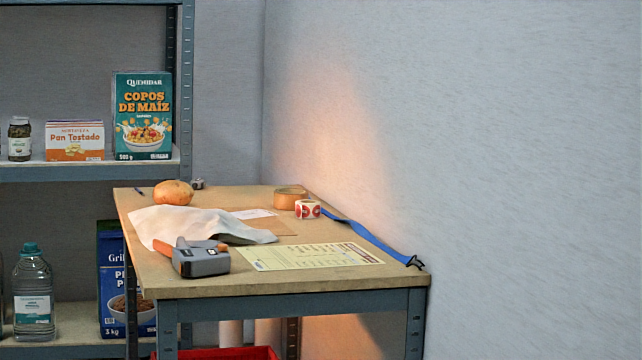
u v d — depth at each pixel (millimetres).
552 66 1447
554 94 1444
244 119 3574
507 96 1605
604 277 1311
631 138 1237
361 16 2381
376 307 1961
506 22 1597
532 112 1518
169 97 2985
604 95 1301
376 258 2075
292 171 3130
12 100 3311
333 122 2649
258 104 3578
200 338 3688
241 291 1844
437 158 1920
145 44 3413
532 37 1507
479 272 1732
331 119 2668
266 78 3498
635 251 1233
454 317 1847
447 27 1849
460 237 1815
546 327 1481
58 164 2897
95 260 3511
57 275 3479
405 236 2110
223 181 3596
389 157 2203
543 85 1478
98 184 3461
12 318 3227
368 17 2327
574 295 1395
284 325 3292
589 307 1352
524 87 1542
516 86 1570
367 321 2386
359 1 2394
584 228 1366
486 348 1703
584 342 1365
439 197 1914
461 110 1797
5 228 3389
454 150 1835
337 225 2410
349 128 2504
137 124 2969
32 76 3316
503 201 1631
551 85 1452
